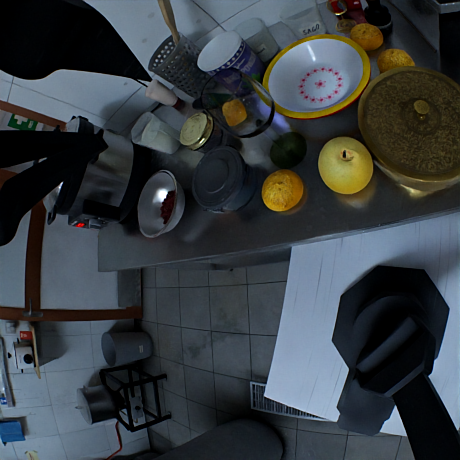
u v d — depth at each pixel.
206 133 0.481
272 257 1.122
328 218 0.358
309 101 0.399
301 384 0.389
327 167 0.297
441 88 0.210
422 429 0.102
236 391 1.277
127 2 0.392
